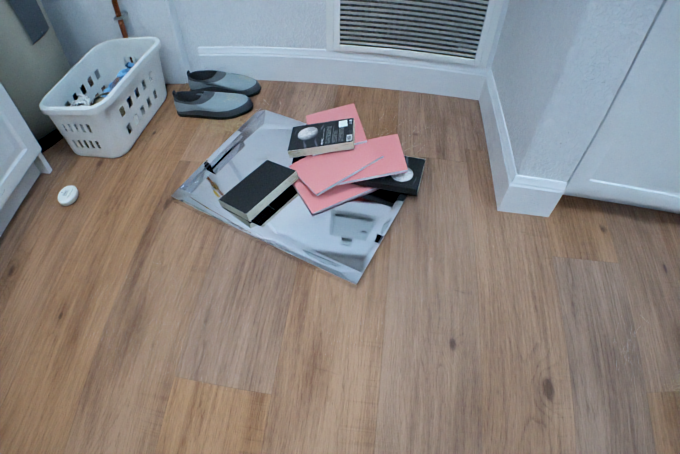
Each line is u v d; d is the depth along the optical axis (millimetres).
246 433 763
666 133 842
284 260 1013
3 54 967
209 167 1196
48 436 705
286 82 1473
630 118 833
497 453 749
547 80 844
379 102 1411
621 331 912
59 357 819
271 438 761
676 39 647
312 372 848
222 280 972
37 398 752
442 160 1245
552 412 797
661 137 855
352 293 965
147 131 1300
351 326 915
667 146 873
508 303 959
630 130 861
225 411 787
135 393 792
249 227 1038
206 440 748
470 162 1245
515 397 821
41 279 941
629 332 909
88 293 928
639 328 915
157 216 1082
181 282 963
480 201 1150
